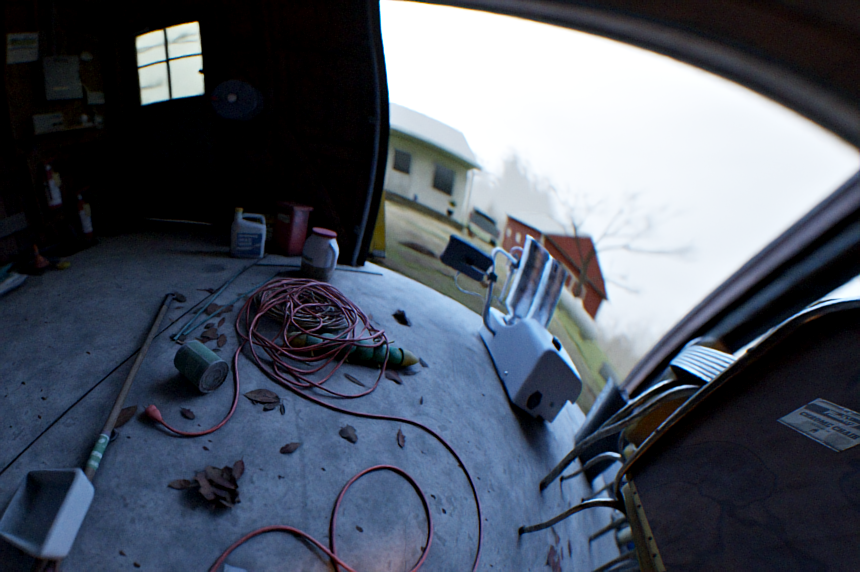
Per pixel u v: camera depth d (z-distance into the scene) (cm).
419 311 107.9
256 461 62.7
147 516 55.8
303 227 134.1
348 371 80.4
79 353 92.7
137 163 183.2
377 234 141.2
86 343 96.2
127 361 87.9
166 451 65.9
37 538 46.9
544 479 39.2
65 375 85.7
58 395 80.1
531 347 50.5
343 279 126.7
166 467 63.1
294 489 57.4
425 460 57.9
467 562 38.5
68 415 74.7
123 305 112.5
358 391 74.8
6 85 69.7
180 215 203.5
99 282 131.2
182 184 182.0
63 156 152.5
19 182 137.7
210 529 53.3
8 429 72.6
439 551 42.6
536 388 51.1
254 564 48.1
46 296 127.2
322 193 127.7
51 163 141.9
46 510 51.6
